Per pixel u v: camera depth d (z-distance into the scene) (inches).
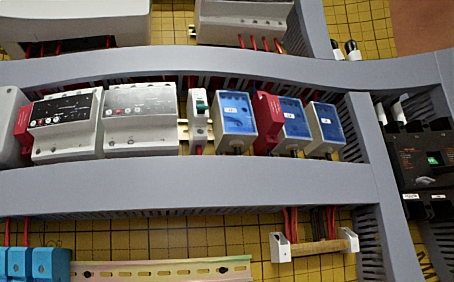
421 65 11.34
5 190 8.94
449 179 9.59
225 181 9.34
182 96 12.78
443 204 9.88
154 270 10.84
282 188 9.40
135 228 11.24
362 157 10.52
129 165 9.32
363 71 11.18
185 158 9.47
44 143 9.76
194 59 10.62
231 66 10.64
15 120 9.50
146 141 9.90
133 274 10.77
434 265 11.36
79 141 9.81
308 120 11.35
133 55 10.57
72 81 10.35
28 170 9.15
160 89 9.48
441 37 17.61
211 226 11.39
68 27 10.91
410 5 17.43
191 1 14.89
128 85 10.49
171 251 11.10
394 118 12.16
